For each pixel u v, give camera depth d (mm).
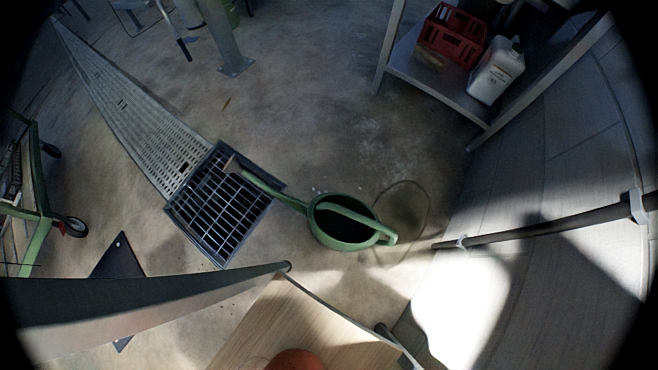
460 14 842
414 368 314
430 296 538
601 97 198
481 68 581
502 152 575
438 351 349
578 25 275
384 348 389
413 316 546
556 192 278
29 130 592
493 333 256
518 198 397
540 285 224
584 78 253
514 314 241
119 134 885
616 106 160
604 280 121
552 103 371
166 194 763
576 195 224
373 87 874
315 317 416
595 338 95
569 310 151
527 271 267
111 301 73
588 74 240
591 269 147
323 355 386
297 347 392
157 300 106
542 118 404
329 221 725
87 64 1264
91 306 59
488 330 271
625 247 107
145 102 956
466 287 414
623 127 144
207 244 699
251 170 820
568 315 148
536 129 420
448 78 719
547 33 461
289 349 385
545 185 318
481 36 741
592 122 219
